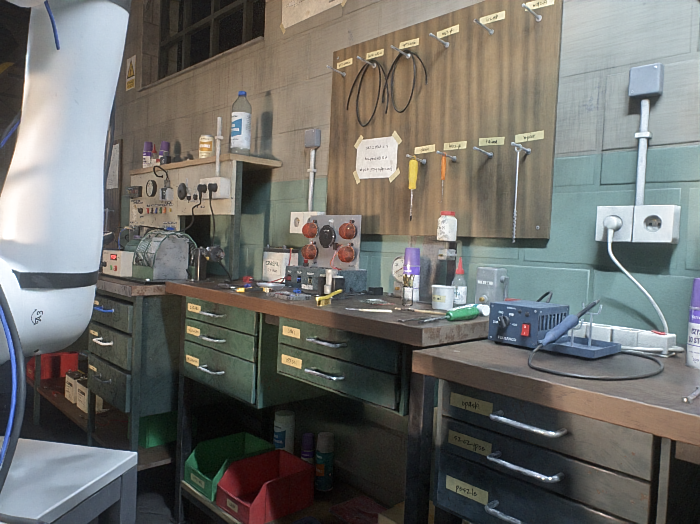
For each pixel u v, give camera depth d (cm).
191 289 183.2
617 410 75.4
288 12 235.6
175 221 257.5
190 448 200.6
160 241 206.4
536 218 149.6
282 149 238.2
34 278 63.3
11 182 64.5
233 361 169.7
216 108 280.3
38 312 63.9
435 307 145.7
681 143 125.8
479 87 163.3
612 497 79.0
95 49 64.4
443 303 144.7
